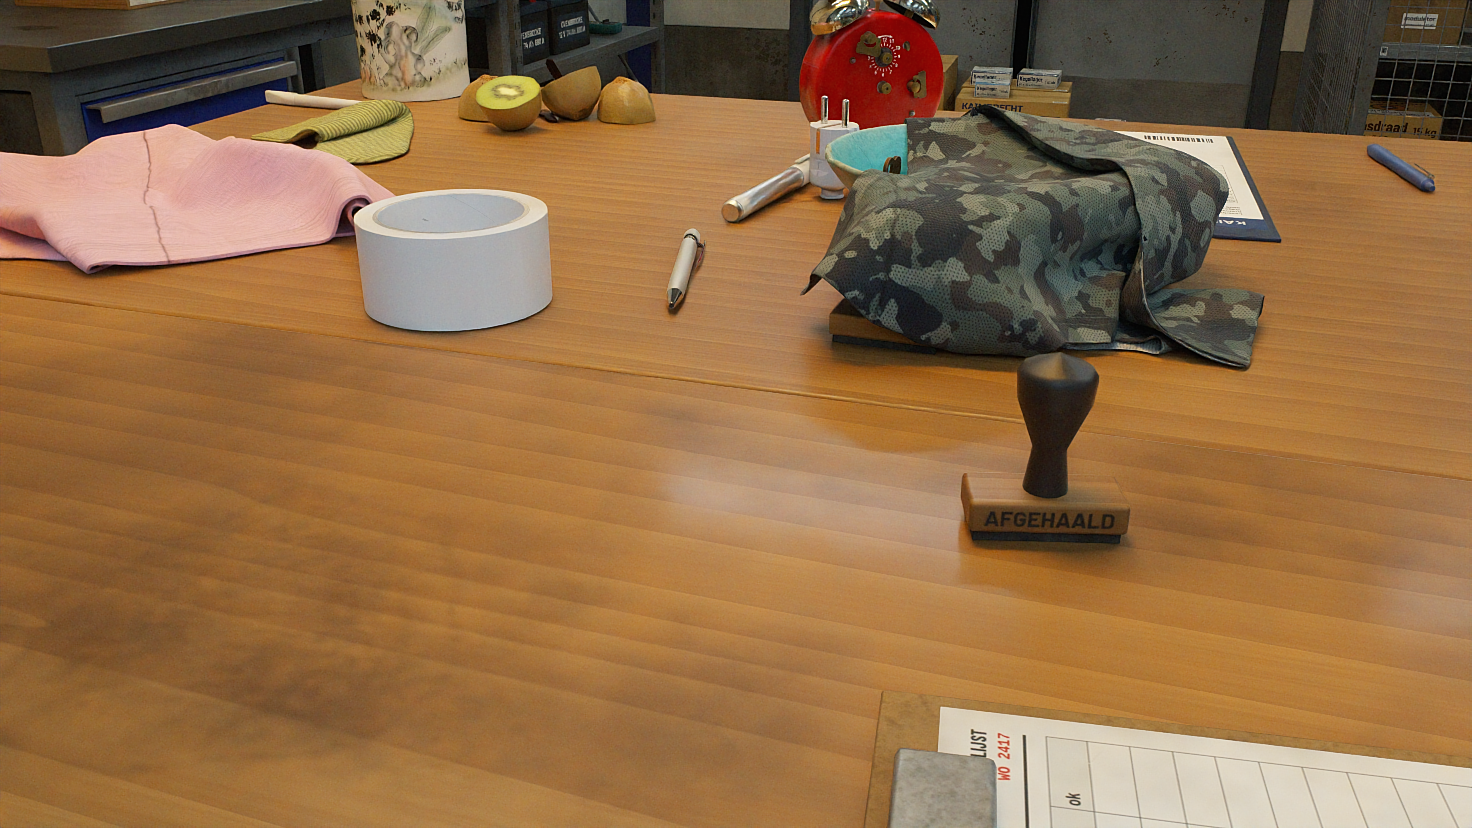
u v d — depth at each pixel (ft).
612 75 18.765
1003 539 1.459
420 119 3.752
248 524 1.494
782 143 3.453
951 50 17.967
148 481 1.595
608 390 1.867
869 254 1.927
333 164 2.605
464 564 1.411
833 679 1.216
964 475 1.502
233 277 2.359
